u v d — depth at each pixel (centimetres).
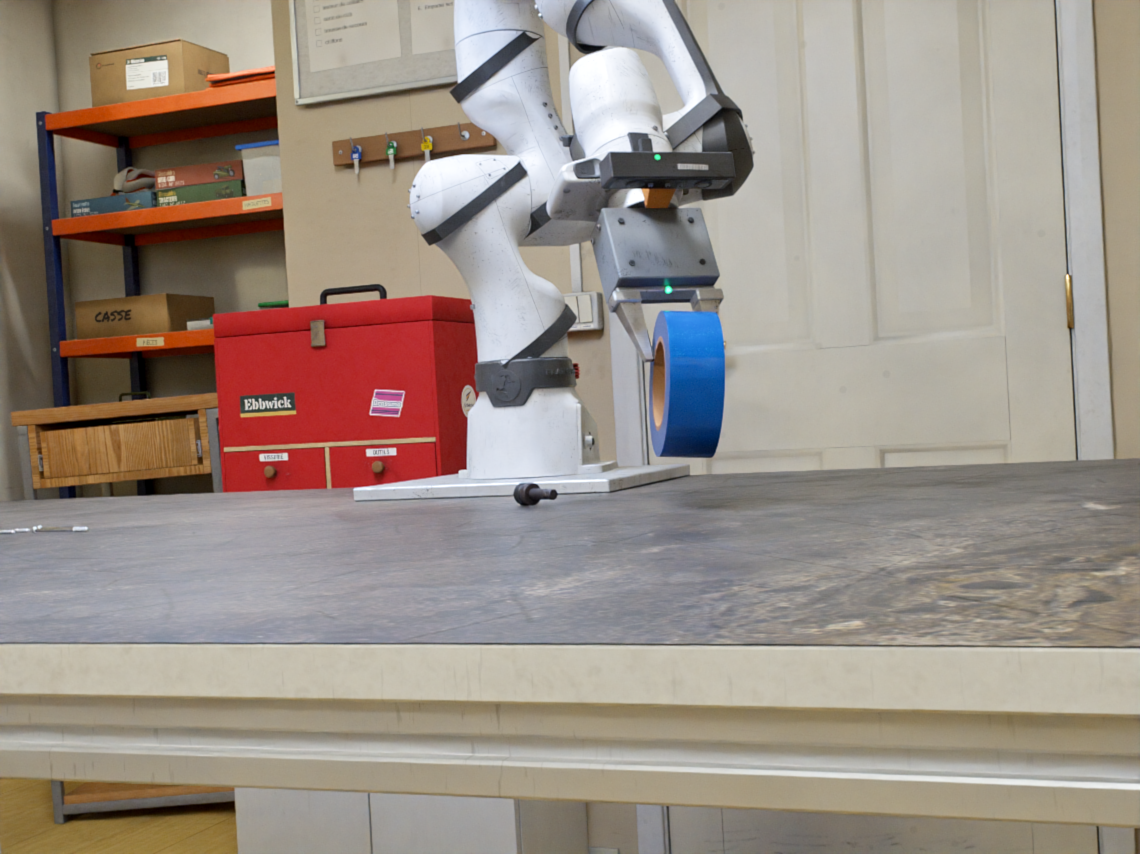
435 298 264.1
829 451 270.0
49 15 504.4
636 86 147.5
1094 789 53.6
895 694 54.9
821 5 268.0
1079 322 252.0
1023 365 256.9
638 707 59.5
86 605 82.4
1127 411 250.7
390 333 266.0
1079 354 252.2
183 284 489.8
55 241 458.7
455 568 90.9
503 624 65.7
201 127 482.1
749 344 276.1
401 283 301.5
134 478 354.4
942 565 78.7
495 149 292.7
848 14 266.2
